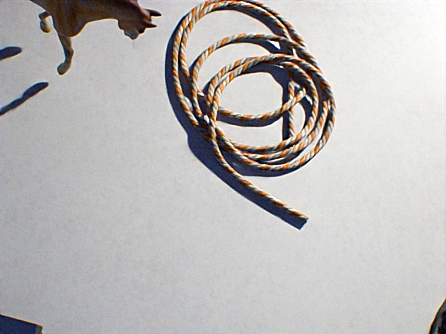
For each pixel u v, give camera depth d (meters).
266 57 1.139
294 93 1.146
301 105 1.143
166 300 1.041
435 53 1.199
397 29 1.200
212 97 1.112
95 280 1.034
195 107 1.108
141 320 1.029
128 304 1.032
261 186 1.102
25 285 1.019
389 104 1.164
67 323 1.014
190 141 1.104
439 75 1.190
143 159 1.087
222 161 1.095
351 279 1.086
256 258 1.074
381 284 1.090
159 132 1.100
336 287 1.080
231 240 1.075
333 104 1.140
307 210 1.102
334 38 1.179
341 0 1.198
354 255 1.095
